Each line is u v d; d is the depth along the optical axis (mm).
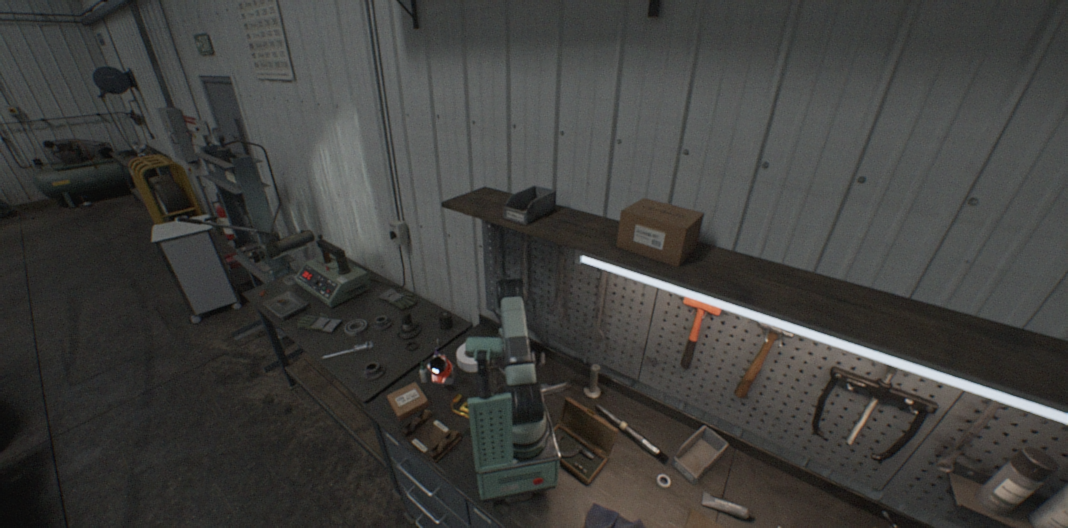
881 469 1087
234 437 2321
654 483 1265
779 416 1225
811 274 1023
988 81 721
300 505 1973
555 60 1257
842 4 809
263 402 2581
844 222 969
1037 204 742
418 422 1428
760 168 1041
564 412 1446
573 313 1605
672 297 1298
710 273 1019
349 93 2023
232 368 2856
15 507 1849
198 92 3557
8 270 4069
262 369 2862
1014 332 795
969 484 940
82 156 6152
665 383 1458
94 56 5932
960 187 797
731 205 1126
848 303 897
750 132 1021
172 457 2172
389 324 2055
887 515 1048
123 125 6482
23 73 5358
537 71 1329
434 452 1317
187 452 2208
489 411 943
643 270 1068
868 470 1112
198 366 2859
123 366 2817
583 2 1144
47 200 5935
